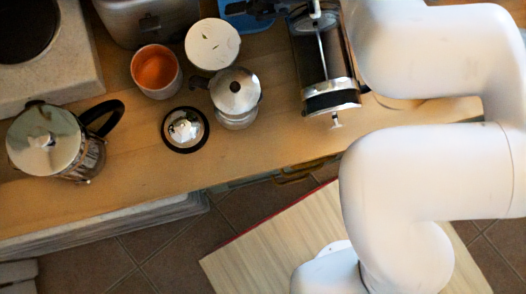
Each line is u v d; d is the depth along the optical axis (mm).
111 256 1890
